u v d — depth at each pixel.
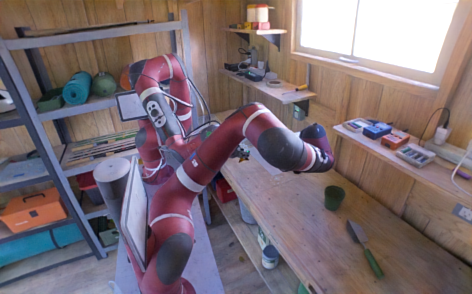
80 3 1.389
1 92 1.169
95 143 1.649
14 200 1.466
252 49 1.863
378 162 1.112
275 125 0.630
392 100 0.970
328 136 1.412
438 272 0.758
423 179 0.642
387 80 0.923
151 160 1.325
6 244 1.513
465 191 0.572
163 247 0.584
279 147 0.589
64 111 1.251
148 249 0.570
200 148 0.724
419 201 0.904
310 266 0.829
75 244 1.788
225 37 1.979
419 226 0.960
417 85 0.813
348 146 1.279
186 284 0.821
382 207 1.066
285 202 1.146
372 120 0.984
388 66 0.934
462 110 0.731
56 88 1.466
